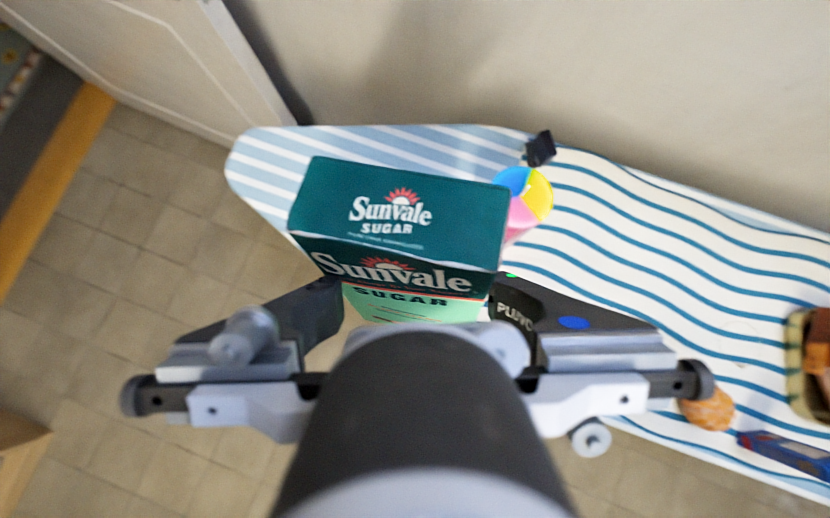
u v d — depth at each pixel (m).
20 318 1.371
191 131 1.459
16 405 1.324
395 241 0.142
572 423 0.101
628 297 0.521
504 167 0.550
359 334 0.100
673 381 0.111
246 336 0.104
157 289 1.391
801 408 0.484
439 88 0.794
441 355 0.078
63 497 1.279
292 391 0.105
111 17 0.748
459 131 0.558
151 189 1.451
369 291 0.202
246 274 1.403
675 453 1.317
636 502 1.292
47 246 1.413
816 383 0.499
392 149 0.553
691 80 0.541
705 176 0.734
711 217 0.539
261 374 0.111
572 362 0.111
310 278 1.402
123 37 0.823
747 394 0.502
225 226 1.432
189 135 1.486
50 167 1.452
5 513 1.244
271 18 0.787
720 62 0.498
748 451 0.490
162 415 1.323
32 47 1.533
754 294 0.523
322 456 0.056
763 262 0.529
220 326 0.132
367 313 0.269
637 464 1.311
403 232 0.143
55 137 1.471
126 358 1.352
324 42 0.796
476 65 0.684
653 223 0.537
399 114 0.968
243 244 1.420
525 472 0.052
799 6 0.404
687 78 0.541
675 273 0.526
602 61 0.569
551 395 0.100
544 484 0.052
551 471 0.058
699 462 1.313
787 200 0.708
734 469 0.491
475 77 0.716
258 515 1.276
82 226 1.426
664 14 0.467
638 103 0.621
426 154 0.552
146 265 1.405
